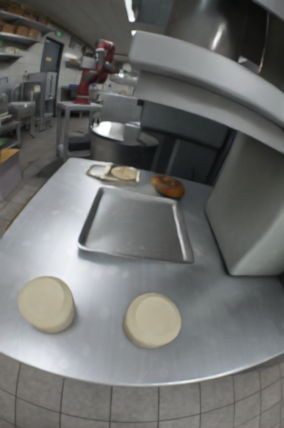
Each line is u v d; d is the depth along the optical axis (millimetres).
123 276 254
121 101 970
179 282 264
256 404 325
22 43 1457
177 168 761
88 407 362
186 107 153
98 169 515
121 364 153
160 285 254
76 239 267
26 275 212
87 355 153
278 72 170
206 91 140
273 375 469
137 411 382
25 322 160
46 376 429
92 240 292
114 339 177
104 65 1177
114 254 262
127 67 6836
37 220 300
